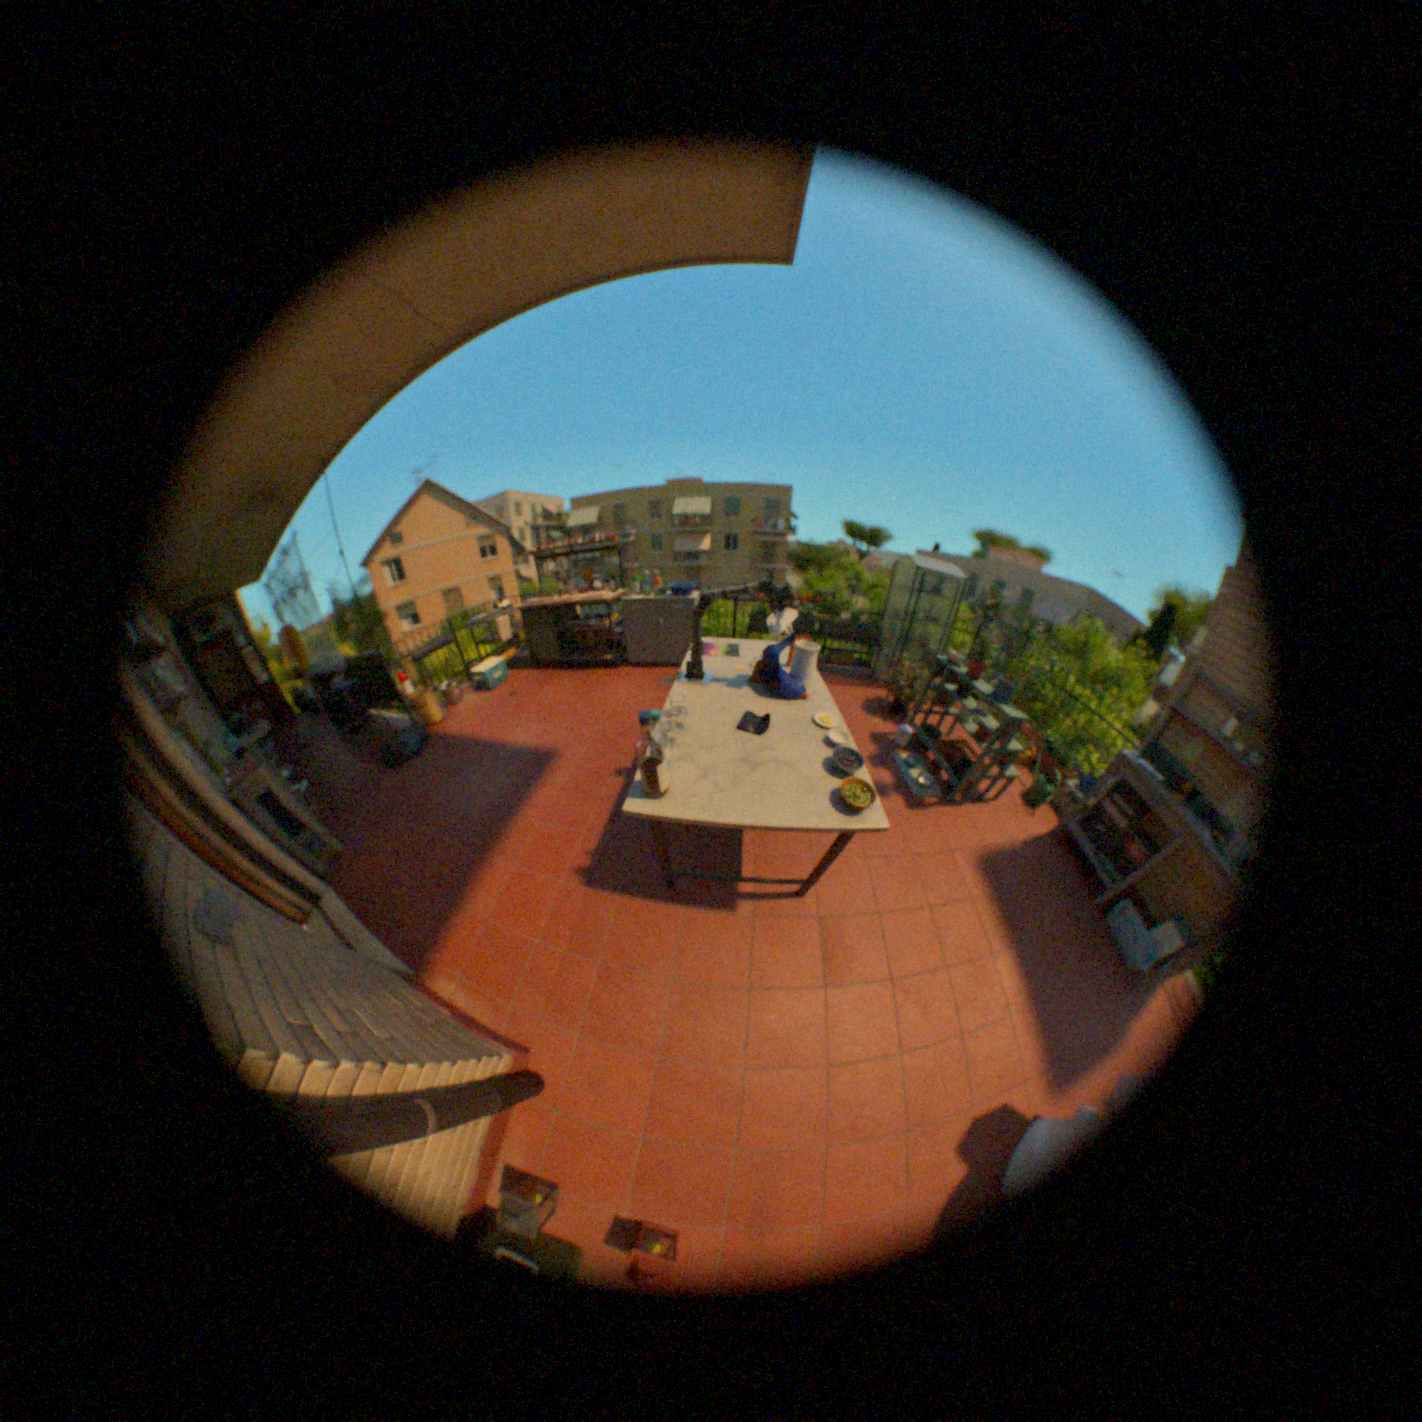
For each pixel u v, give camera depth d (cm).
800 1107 39.4
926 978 69.8
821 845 137.3
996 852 110.8
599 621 302.6
